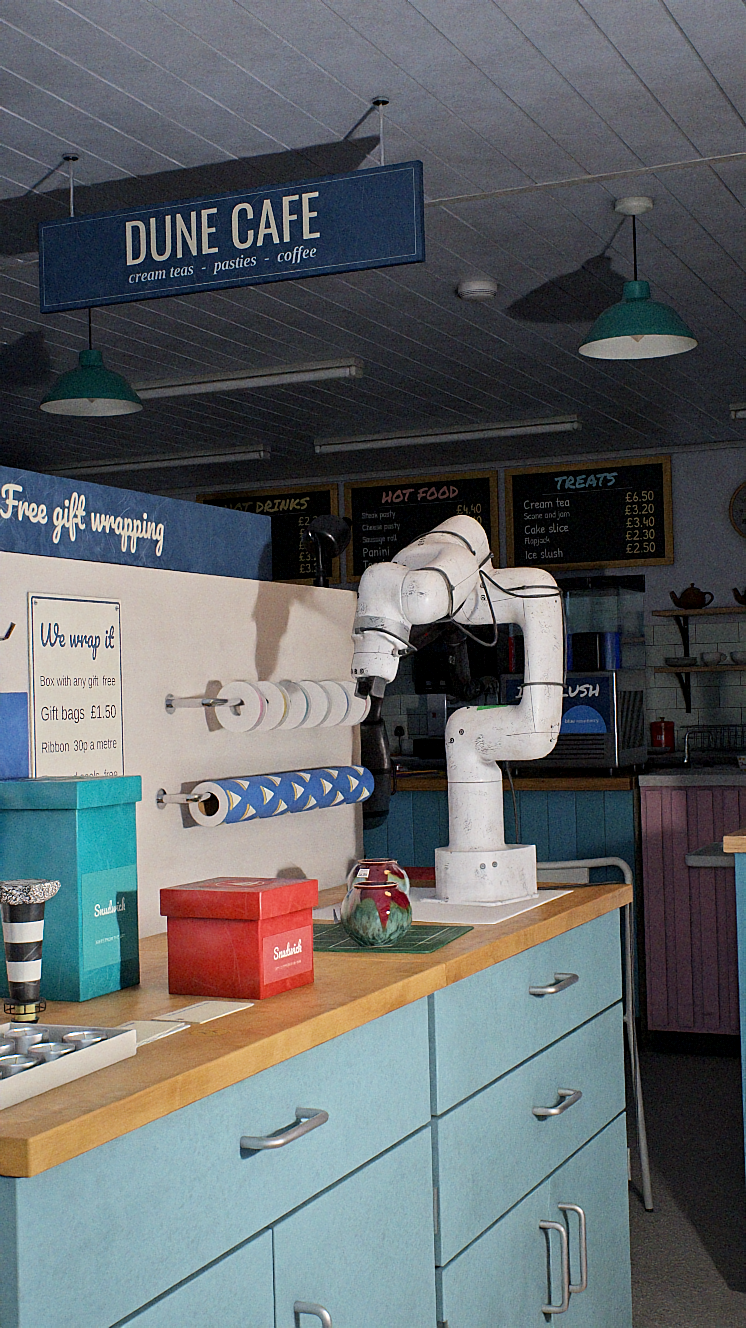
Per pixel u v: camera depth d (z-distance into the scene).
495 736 2.428
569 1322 2.345
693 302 5.015
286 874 2.572
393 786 5.660
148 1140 1.365
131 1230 1.337
